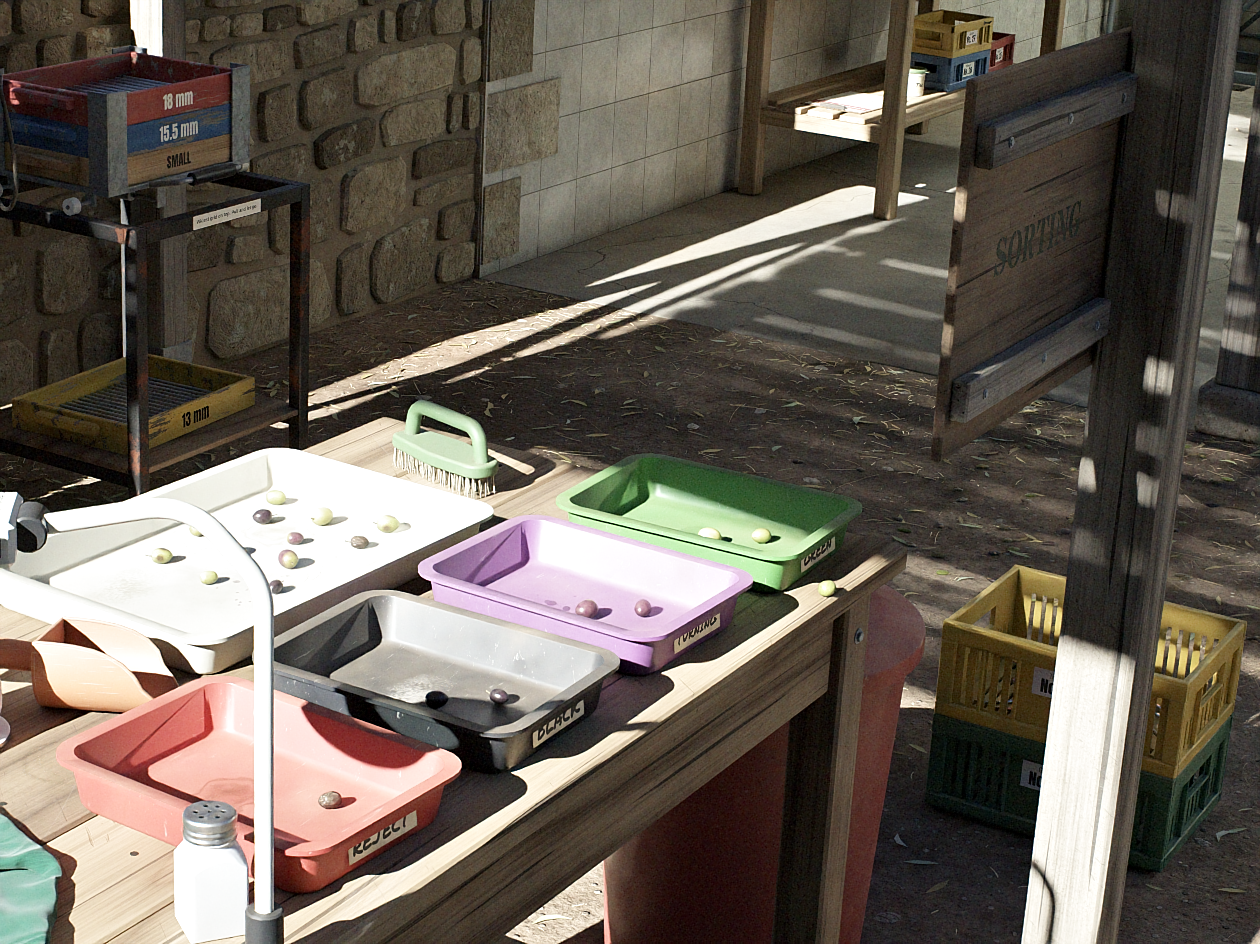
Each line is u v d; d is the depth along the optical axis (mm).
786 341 6410
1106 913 2797
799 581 2517
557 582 2469
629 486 2686
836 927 2756
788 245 7385
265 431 5514
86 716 2130
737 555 2472
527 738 2077
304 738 2057
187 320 5780
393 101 6317
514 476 2773
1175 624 3931
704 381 6045
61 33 5231
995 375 2304
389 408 5716
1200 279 2573
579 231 7265
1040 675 3764
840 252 7339
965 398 2256
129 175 4570
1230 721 3934
